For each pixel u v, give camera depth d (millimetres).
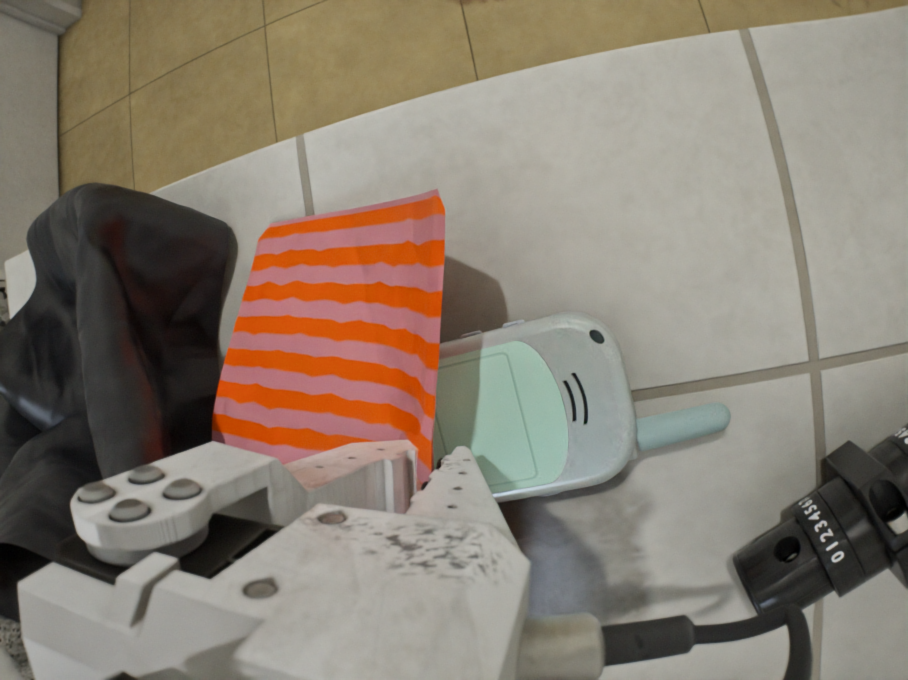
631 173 163
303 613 57
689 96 155
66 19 1358
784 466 155
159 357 188
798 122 146
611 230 166
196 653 54
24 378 196
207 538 81
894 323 142
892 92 136
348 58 1128
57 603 60
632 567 170
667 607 168
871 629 147
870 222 142
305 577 65
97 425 137
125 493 78
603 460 148
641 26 956
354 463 125
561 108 167
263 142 1200
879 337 143
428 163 180
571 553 176
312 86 1157
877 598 146
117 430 136
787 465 154
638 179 162
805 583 123
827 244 147
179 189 211
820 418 151
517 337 152
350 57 1127
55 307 228
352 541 74
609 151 164
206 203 207
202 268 195
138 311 182
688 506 164
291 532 76
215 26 1225
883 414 144
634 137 161
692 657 166
